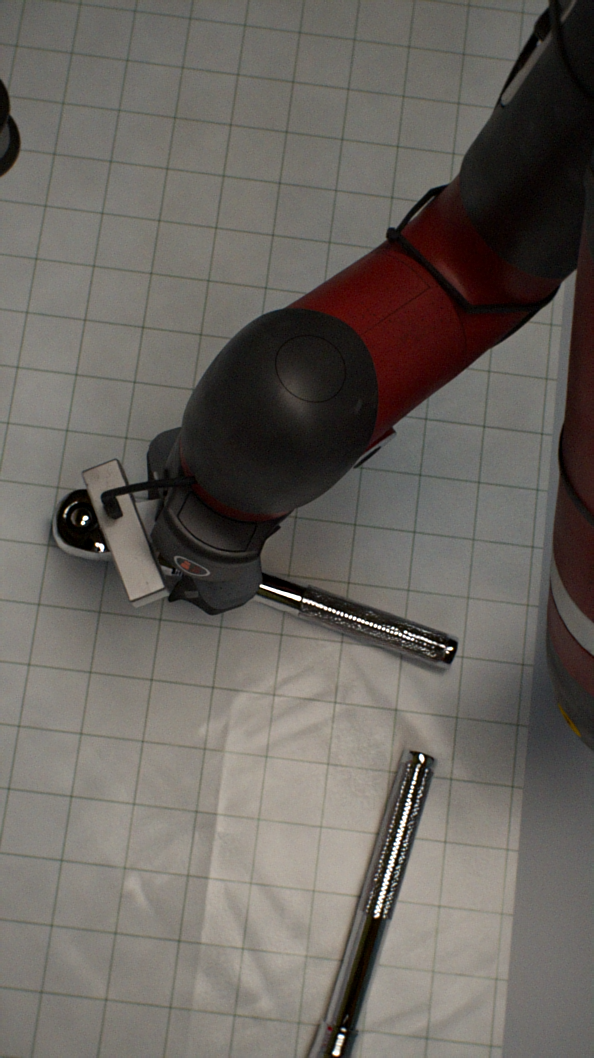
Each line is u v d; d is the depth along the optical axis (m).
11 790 1.049
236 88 1.183
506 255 0.751
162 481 0.839
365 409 0.764
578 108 0.635
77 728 1.061
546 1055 1.025
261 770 1.060
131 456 1.110
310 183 1.167
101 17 1.193
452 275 0.797
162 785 1.055
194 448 0.803
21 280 1.138
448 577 1.099
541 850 1.057
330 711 1.072
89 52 1.185
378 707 1.075
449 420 1.127
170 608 1.084
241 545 0.848
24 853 1.040
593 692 0.689
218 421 0.769
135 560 0.920
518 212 0.714
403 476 1.116
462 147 1.180
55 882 1.036
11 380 1.119
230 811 1.053
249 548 0.850
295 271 1.150
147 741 1.062
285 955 1.032
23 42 1.184
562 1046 1.027
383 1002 1.028
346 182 1.169
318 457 0.759
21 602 1.081
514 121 0.686
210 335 1.134
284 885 1.043
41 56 1.182
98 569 1.089
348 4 1.205
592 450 0.539
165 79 1.183
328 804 1.057
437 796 1.062
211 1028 1.019
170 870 1.042
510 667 1.086
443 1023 1.026
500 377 1.137
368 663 1.082
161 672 1.073
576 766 1.072
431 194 0.818
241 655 1.079
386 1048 1.021
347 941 1.036
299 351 0.750
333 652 1.082
